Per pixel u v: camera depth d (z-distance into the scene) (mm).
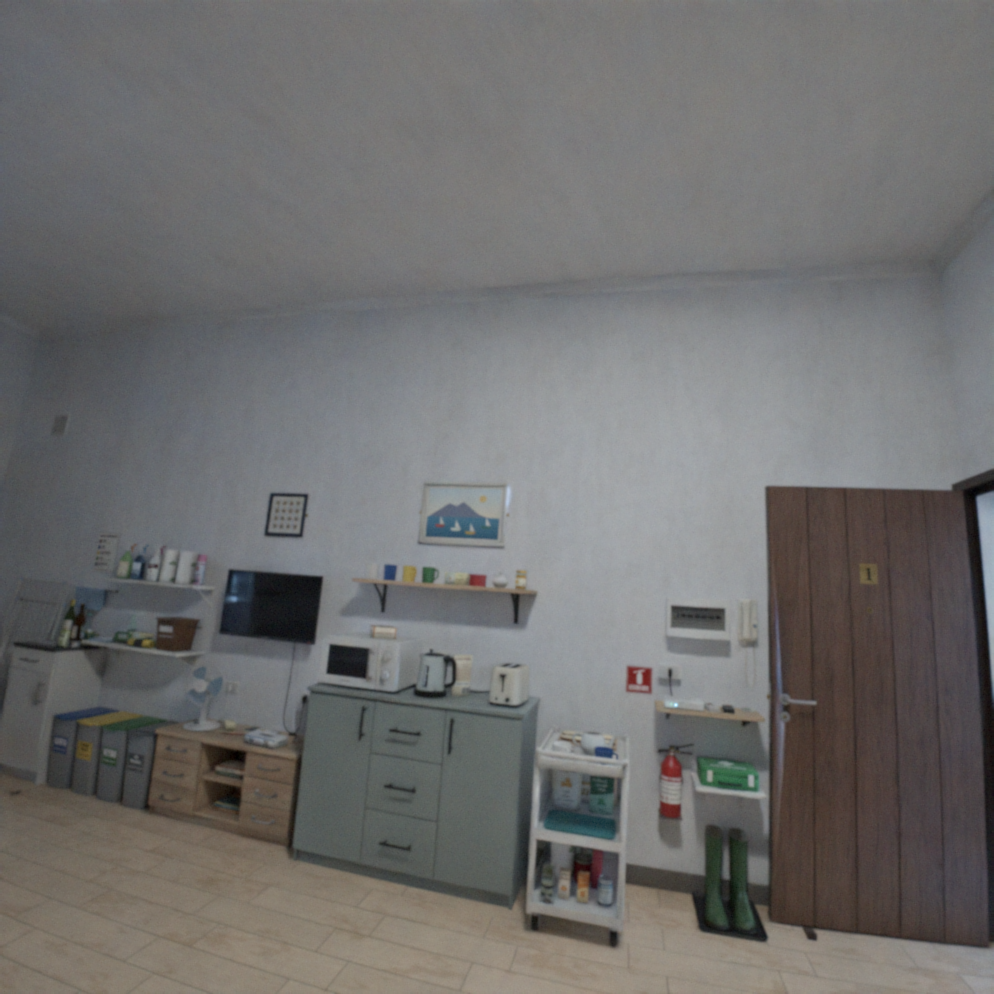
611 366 3274
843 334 2982
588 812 2541
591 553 3073
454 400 3482
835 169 2352
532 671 3017
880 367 2898
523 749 2567
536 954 2080
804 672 2552
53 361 4504
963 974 2007
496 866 2420
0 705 3699
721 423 3046
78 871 2352
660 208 2702
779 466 2924
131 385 4209
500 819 2458
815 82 1956
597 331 3343
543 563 3128
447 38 1910
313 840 2645
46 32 1917
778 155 2310
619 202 2684
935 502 2580
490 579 3184
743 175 2441
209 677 3285
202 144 2461
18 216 3028
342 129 2345
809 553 2656
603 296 3382
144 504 3928
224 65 2053
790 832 2425
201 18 1866
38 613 3974
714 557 2910
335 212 2898
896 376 2869
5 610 4066
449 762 2567
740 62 1911
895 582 2548
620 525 3067
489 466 3331
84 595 3823
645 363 3226
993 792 2335
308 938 2069
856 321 2979
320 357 3809
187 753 3021
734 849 2481
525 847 2690
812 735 2490
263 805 2849
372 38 1924
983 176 2289
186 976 1787
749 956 2121
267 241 3184
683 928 2307
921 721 2406
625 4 1747
